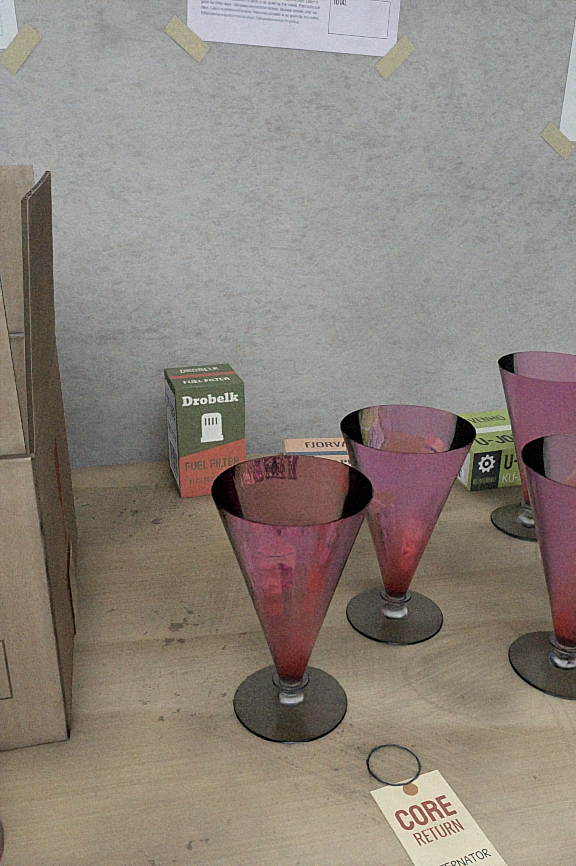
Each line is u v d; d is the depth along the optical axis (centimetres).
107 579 64.8
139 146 78.2
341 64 79.2
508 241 90.1
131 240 81.4
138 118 77.2
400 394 94.6
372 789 44.5
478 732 48.8
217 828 42.0
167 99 77.1
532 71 83.4
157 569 66.3
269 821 42.4
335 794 44.2
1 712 45.8
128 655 55.6
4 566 42.4
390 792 44.2
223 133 79.3
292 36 77.2
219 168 80.5
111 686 52.5
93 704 50.8
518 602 62.2
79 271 81.5
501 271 91.3
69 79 74.7
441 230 87.9
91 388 86.5
